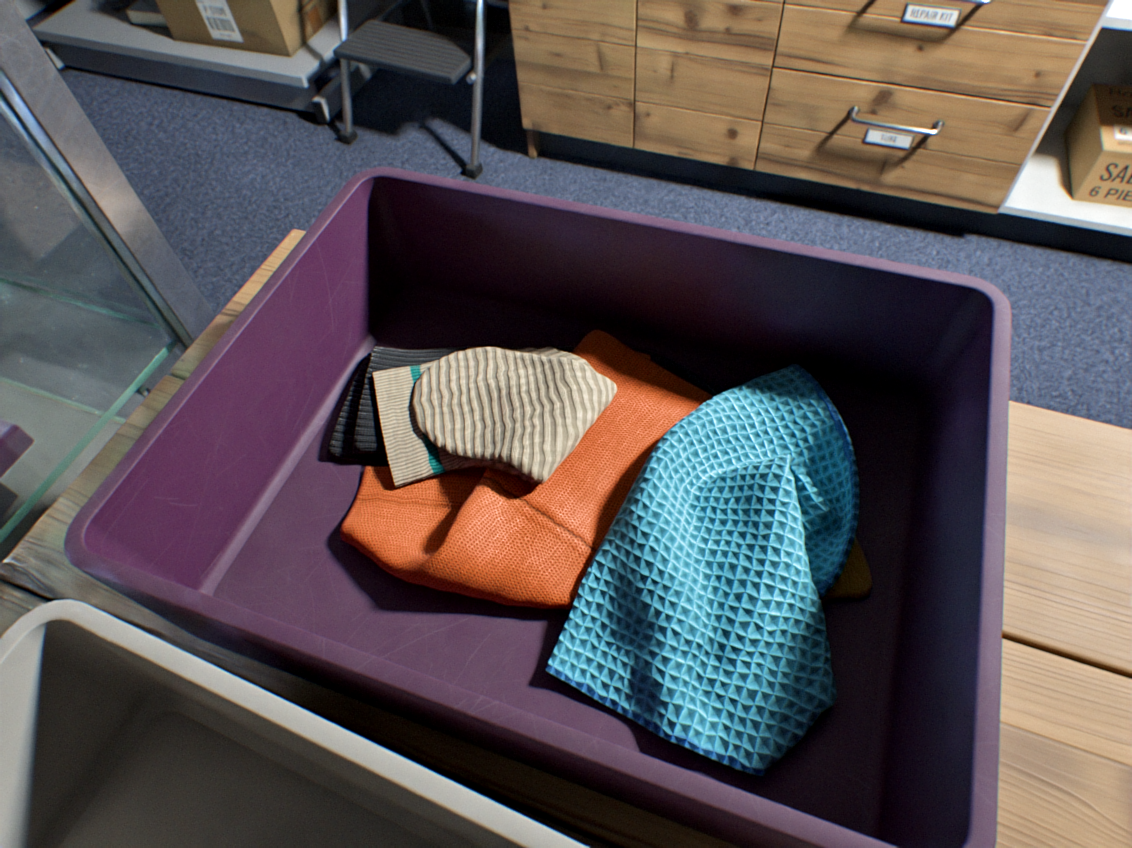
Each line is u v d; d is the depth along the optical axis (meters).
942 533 0.325
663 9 1.436
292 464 0.419
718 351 0.445
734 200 1.736
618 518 0.361
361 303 0.456
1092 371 1.395
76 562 0.293
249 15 1.887
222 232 1.770
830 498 0.380
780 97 1.489
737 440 0.390
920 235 1.633
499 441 0.388
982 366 0.336
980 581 0.270
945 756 0.256
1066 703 0.332
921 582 0.334
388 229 0.458
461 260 0.462
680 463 0.371
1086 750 0.320
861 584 0.357
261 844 0.310
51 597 0.390
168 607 0.294
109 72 2.188
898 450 0.403
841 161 1.549
